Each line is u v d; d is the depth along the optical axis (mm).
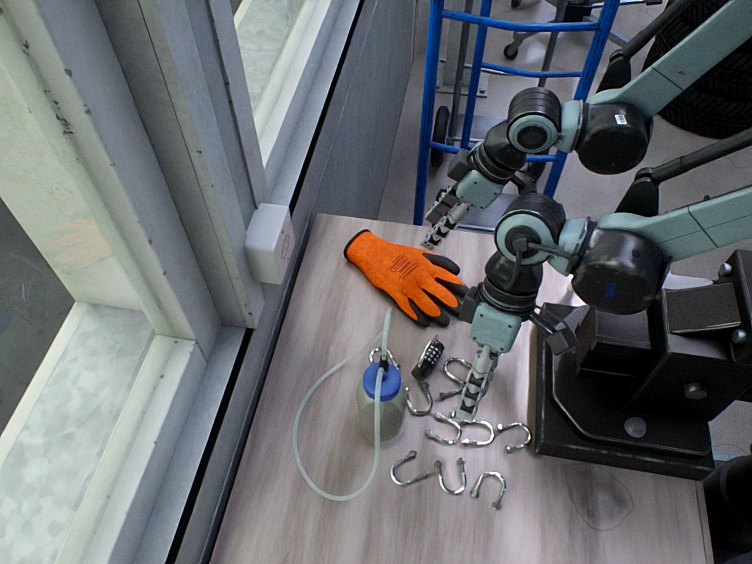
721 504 1152
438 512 860
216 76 653
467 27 2139
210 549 863
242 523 854
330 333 1035
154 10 506
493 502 860
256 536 844
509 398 961
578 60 2980
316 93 1258
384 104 2121
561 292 1079
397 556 826
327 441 923
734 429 1865
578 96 1222
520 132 769
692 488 875
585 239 620
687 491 873
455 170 867
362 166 1807
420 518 855
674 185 2475
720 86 2447
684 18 2462
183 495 779
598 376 854
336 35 1380
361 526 850
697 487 876
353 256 1101
